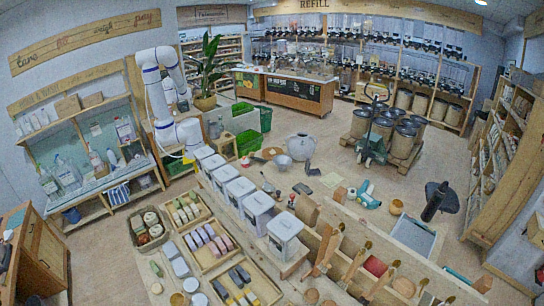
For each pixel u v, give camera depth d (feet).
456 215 5.937
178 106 8.321
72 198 5.645
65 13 4.206
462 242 4.904
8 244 2.243
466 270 4.023
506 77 5.054
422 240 2.409
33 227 3.575
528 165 2.633
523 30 3.808
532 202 2.434
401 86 14.235
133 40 6.494
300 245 2.876
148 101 7.955
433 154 9.609
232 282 2.762
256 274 2.873
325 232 2.150
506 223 3.405
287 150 5.274
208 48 7.898
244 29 20.199
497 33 7.220
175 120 7.666
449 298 0.987
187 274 2.835
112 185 6.677
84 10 4.664
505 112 5.470
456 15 8.311
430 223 2.931
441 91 10.870
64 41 4.641
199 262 3.052
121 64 6.434
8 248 2.166
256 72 15.727
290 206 3.602
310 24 18.713
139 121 8.073
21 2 2.642
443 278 1.034
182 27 15.840
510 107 3.953
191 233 3.375
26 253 2.750
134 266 5.273
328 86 13.126
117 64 6.329
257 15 19.221
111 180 6.580
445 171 8.262
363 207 3.491
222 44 18.511
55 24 4.126
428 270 1.143
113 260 5.344
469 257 4.344
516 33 4.857
